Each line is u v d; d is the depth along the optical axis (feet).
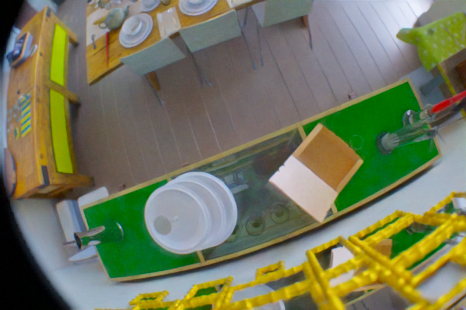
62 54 5.866
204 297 1.580
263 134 6.578
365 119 2.951
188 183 2.359
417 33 4.642
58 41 5.650
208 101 6.756
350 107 2.981
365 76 6.964
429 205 1.790
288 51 7.096
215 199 2.316
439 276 0.815
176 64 6.995
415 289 0.836
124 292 2.094
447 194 1.759
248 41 7.158
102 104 6.730
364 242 1.652
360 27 7.332
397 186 3.034
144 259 2.529
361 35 7.266
